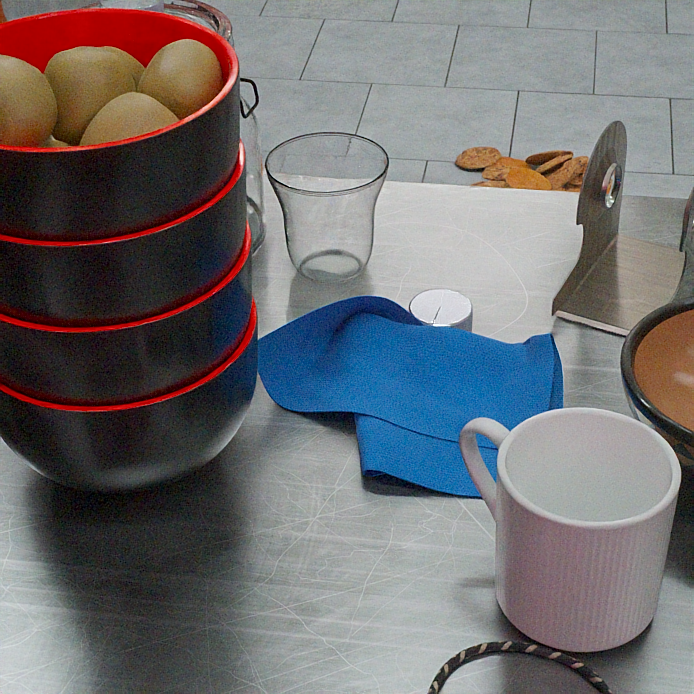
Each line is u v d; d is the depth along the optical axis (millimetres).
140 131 647
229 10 3528
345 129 3022
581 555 643
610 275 946
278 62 3288
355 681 679
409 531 760
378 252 978
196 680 682
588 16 3451
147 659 693
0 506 782
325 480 793
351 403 829
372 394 837
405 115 3066
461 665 686
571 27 3403
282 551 750
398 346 873
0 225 651
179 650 697
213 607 719
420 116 3061
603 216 945
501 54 3295
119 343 680
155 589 730
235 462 807
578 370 868
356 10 3511
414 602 719
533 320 910
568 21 3431
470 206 1024
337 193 884
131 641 702
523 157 2909
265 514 772
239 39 3392
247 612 716
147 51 742
